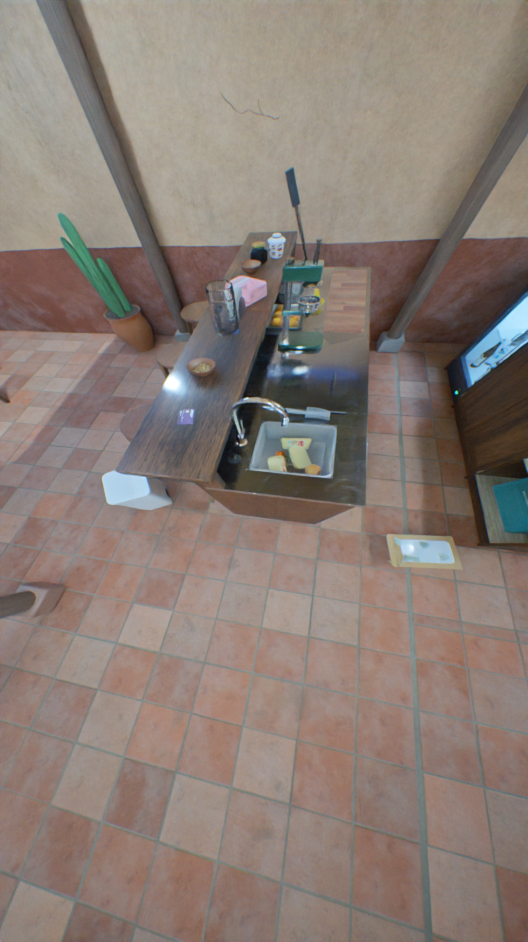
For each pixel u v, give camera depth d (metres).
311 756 1.149
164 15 1.081
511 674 1.236
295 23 1.058
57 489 1.960
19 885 1.030
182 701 1.278
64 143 1.497
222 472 0.919
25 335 3.098
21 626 1.503
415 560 1.408
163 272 2.028
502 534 1.451
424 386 2.205
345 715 1.208
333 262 1.909
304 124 1.307
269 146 1.396
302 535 1.645
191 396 0.857
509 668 1.248
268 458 1.069
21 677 1.378
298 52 1.119
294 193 0.752
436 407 2.082
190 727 1.228
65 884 1.023
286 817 1.067
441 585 1.447
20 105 1.379
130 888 1.006
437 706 1.200
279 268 1.260
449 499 1.691
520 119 1.119
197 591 1.526
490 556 1.501
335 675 1.284
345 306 1.378
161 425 0.803
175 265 2.098
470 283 1.916
